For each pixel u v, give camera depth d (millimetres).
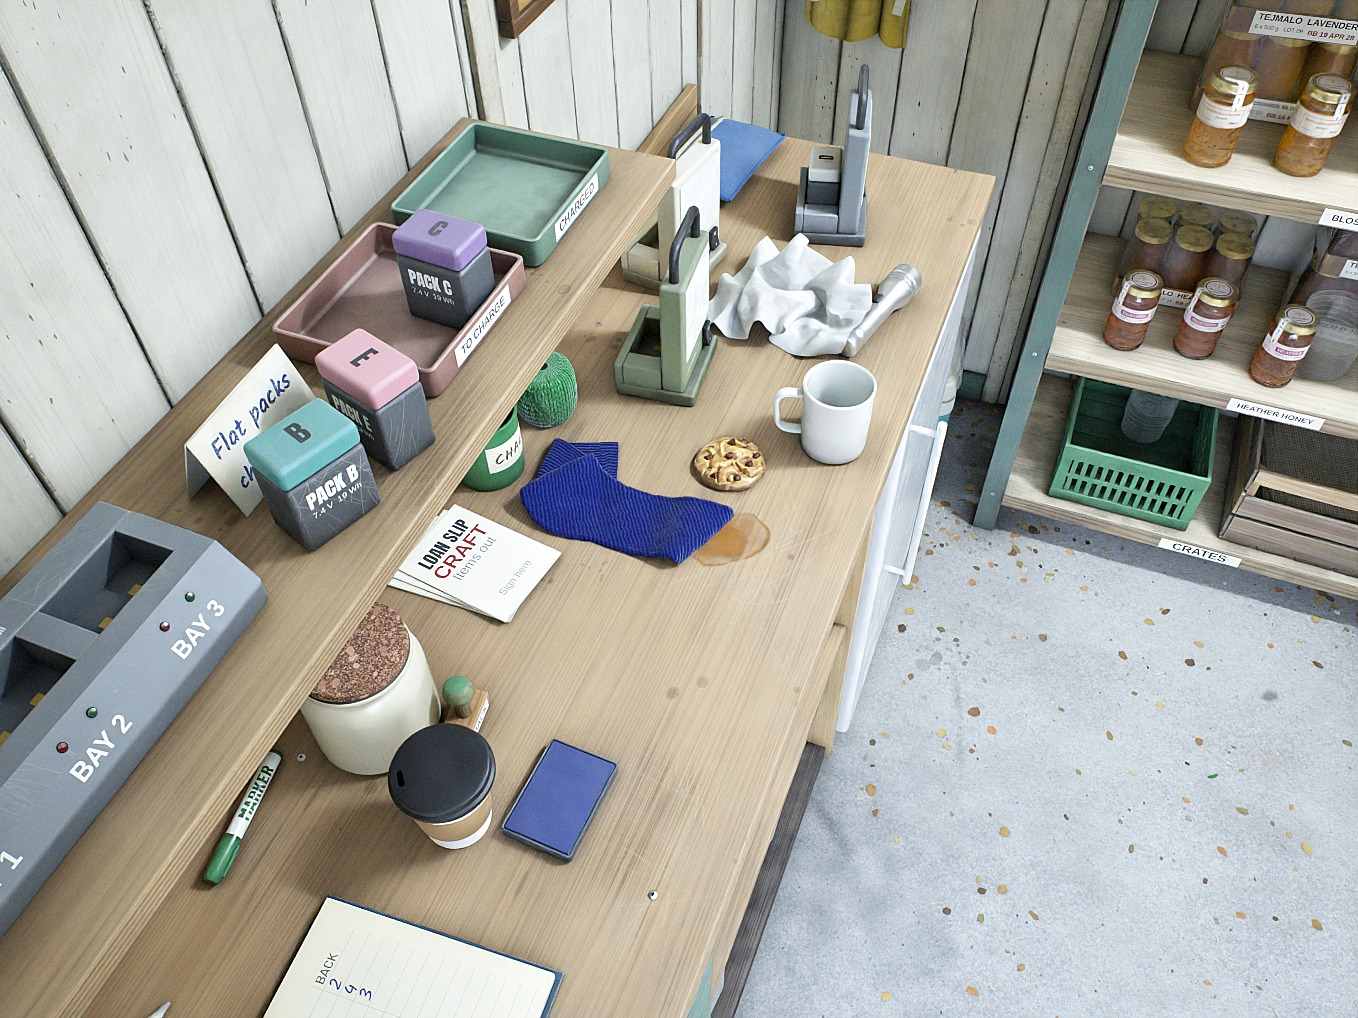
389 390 765
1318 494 2009
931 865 1881
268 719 680
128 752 642
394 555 770
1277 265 2125
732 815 994
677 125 1710
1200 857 1881
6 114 668
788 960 1782
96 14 707
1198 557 2190
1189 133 1749
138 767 660
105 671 640
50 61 686
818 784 1984
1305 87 1721
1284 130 1749
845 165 1459
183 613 678
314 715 959
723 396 1356
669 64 1655
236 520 787
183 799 645
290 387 822
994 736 2041
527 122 1288
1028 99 2079
